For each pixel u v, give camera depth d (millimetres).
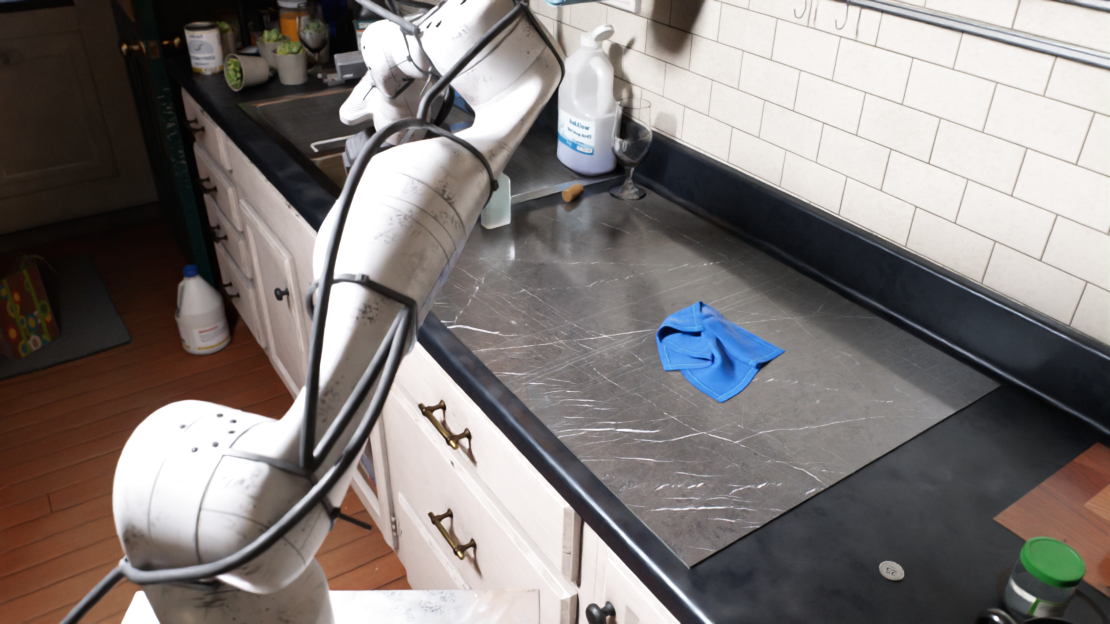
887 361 1134
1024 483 938
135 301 2935
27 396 2465
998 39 987
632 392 1061
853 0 1139
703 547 845
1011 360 1097
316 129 2090
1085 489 930
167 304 2923
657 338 1161
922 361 1136
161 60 2507
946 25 1037
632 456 959
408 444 1427
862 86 1196
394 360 475
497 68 662
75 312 2852
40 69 3132
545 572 1092
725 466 948
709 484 923
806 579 816
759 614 779
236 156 1921
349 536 2040
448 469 1287
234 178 2108
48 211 3370
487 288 1273
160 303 2927
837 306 1254
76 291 2970
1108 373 993
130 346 2699
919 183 1164
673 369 1103
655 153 1595
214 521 415
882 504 905
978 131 1070
